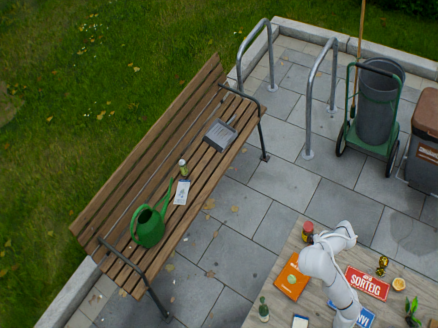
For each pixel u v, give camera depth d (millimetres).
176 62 4608
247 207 3354
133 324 2878
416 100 3779
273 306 2012
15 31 5902
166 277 3076
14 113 4590
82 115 4298
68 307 2932
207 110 3329
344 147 3526
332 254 1452
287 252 2186
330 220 3142
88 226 2555
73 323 2947
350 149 3546
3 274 3164
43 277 3091
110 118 4176
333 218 3148
